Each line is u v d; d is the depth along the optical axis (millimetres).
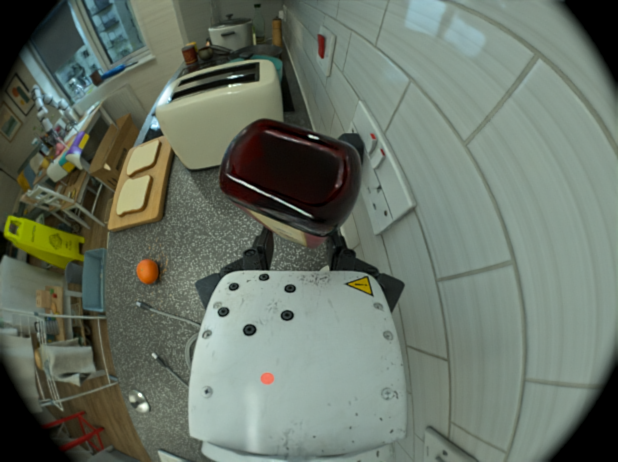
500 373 55
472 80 63
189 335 283
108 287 284
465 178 93
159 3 479
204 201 384
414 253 161
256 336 70
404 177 155
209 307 85
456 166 98
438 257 128
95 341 788
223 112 279
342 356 63
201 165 387
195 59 638
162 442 156
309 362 60
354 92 215
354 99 221
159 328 277
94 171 875
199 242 351
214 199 387
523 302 53
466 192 94
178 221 363
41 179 551
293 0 386
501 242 71
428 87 99
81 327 688
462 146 89
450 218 112
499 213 71
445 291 120
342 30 184
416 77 106
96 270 982
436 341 126
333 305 88
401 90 129
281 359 61
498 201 71
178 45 925
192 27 577
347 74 218
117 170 1083
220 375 53
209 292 111
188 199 383
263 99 282
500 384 51
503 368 54
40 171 539
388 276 129
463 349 93
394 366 59
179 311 298
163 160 394
